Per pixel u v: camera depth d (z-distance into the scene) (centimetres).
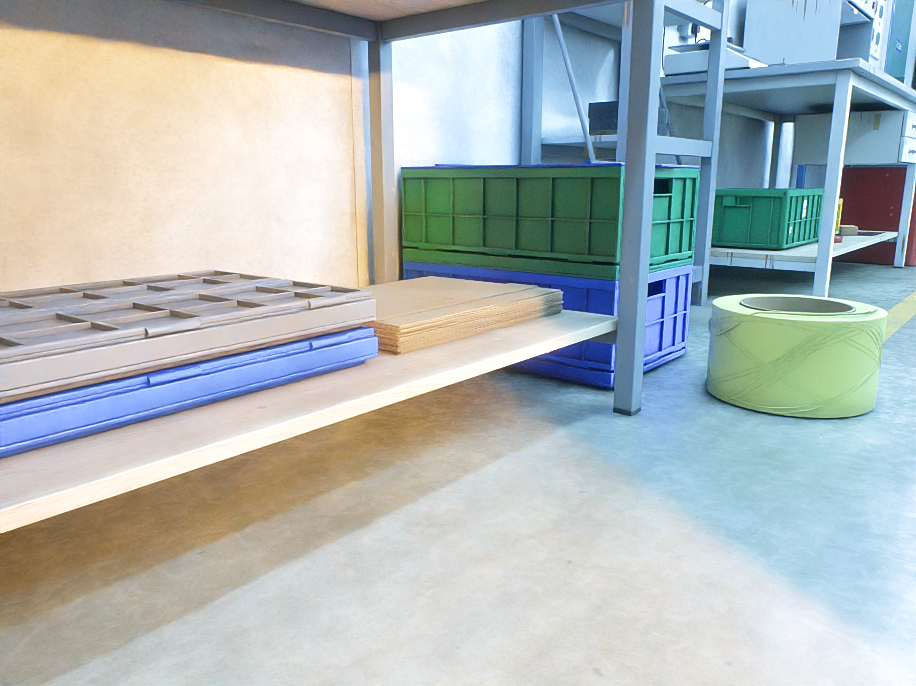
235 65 141.2
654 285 180.3
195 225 139.6
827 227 236.7
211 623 71.5
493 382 156.8
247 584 78.4
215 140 140.2
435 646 67.9
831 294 277.7
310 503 98.0
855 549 85.7
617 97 259.3
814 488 102.7
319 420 80.2
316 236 162.8
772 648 67.6
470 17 142.4
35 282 118.9
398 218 182.2
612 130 214.1
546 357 158.2
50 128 117.4
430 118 185.9
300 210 158.3
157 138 131.3
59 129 118.4
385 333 106.6
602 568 81.6
